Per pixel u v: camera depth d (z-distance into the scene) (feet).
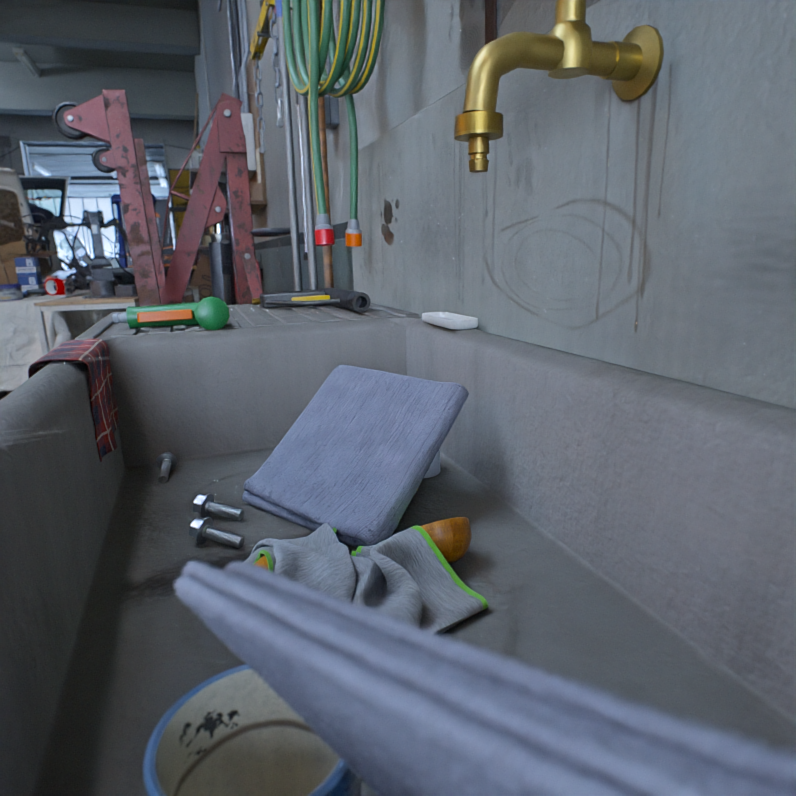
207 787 0.790
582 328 1.736
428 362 2.542
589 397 1.509
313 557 1.438
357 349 2.709
